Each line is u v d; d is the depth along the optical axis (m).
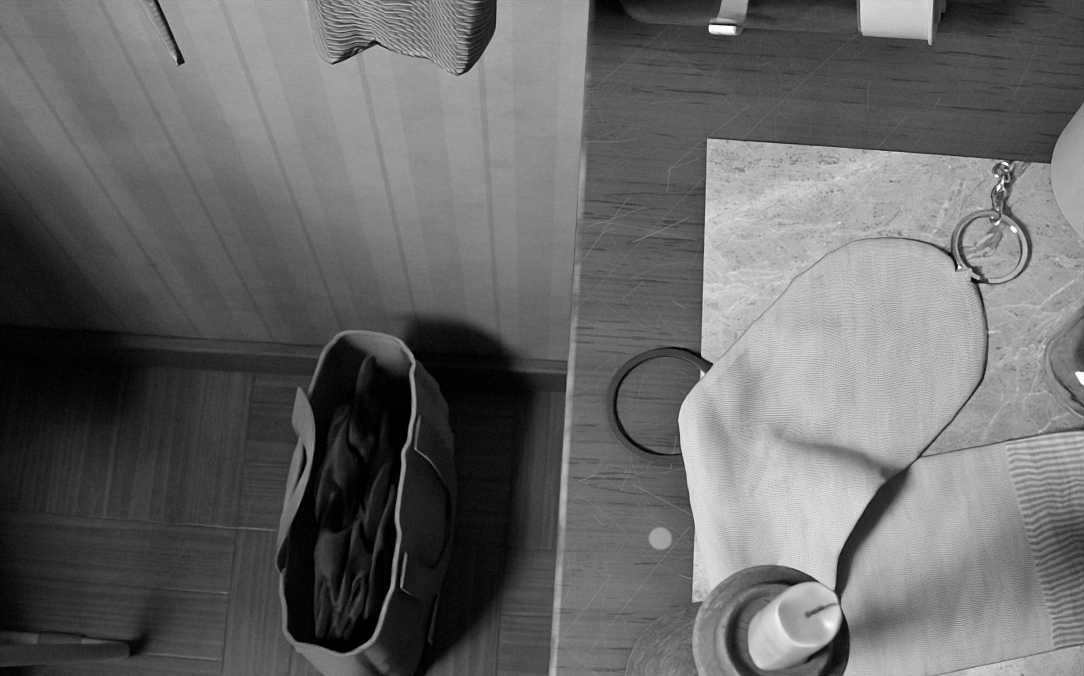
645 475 0.538
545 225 1.034
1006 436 0.541
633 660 0.513
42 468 1.353
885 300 0.554
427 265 1.123
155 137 0.931
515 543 1.336
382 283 1.167
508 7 0.758
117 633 1.307
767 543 0.519
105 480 1.350
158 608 1.314
